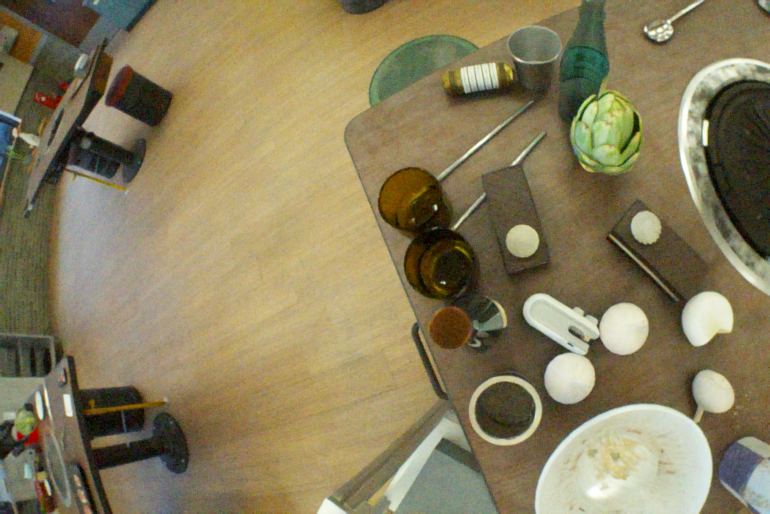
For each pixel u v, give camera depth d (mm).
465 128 470
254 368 1390
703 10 360
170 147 1947
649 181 372
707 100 349
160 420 1565
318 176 1439
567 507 304
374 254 1285
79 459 756
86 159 1966
